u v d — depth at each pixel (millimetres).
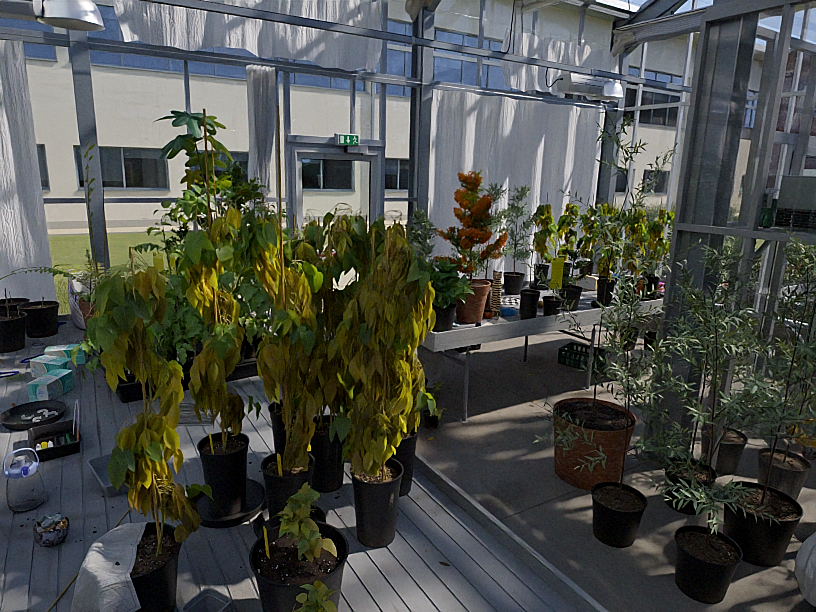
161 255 3022
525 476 3413
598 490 2901
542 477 3406
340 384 1864
